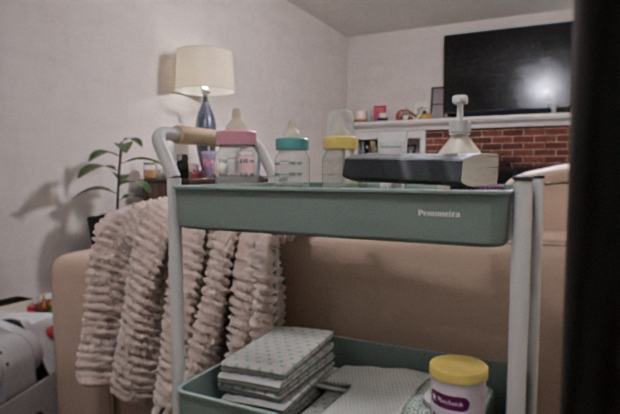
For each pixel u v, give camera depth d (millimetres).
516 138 5091
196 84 3260
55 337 1340
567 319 175
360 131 5790
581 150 135
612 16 110
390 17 5349
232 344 1044
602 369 173
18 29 2505
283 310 1044
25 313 1544
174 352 723
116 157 3078
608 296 154
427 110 5731
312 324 1064
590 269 152
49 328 1473
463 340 952
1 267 2470
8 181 2488
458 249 945
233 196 644
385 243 997
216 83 3294
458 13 5205
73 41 2785
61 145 2742
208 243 1123
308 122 5303
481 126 5194
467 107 5391
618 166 129
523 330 512
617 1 108
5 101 2460
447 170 598
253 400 745
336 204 581
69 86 2773
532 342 757
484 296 932
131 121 3173
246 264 1067
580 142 134
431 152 5484
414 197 539
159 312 1170
